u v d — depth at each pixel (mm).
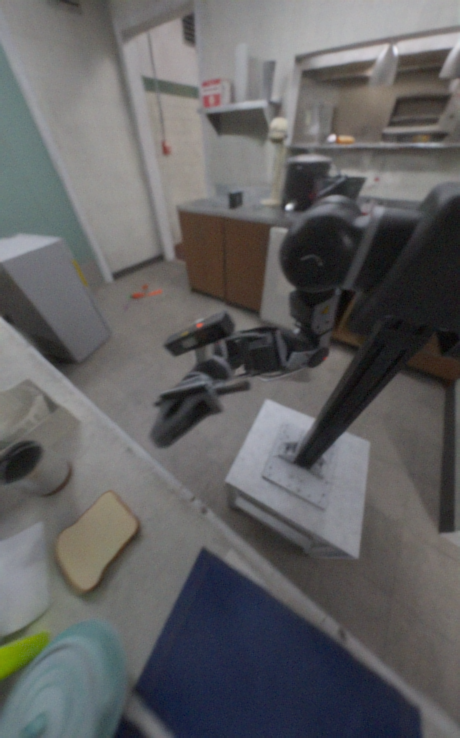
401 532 997
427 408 1461
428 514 1044
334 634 276
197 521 362
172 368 1758
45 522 362
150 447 1301
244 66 1467
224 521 1040
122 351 1913
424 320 250
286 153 1730
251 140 1813
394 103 2805
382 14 1116
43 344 1776
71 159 2061
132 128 2340
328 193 1299
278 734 224
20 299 1385
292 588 305
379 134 3278
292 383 1630
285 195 1611
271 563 931
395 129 2933
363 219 250
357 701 237
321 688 244
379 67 1381
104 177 2339
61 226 2270
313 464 691
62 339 1609
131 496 389
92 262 2669
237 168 2011
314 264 275
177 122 2683
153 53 2184
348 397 427
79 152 2084
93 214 2413
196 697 241
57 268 1451
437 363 1485
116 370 1752
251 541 985
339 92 3250
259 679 248
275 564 929
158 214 2937
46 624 282
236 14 1416
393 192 1513
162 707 236
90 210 2372
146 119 2328
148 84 2272
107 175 2353
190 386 259
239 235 1780
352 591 867
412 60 2633
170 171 2895
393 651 758
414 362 1573
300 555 948
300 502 685
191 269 2364
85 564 315
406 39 1176
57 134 1910
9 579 306
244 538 993
